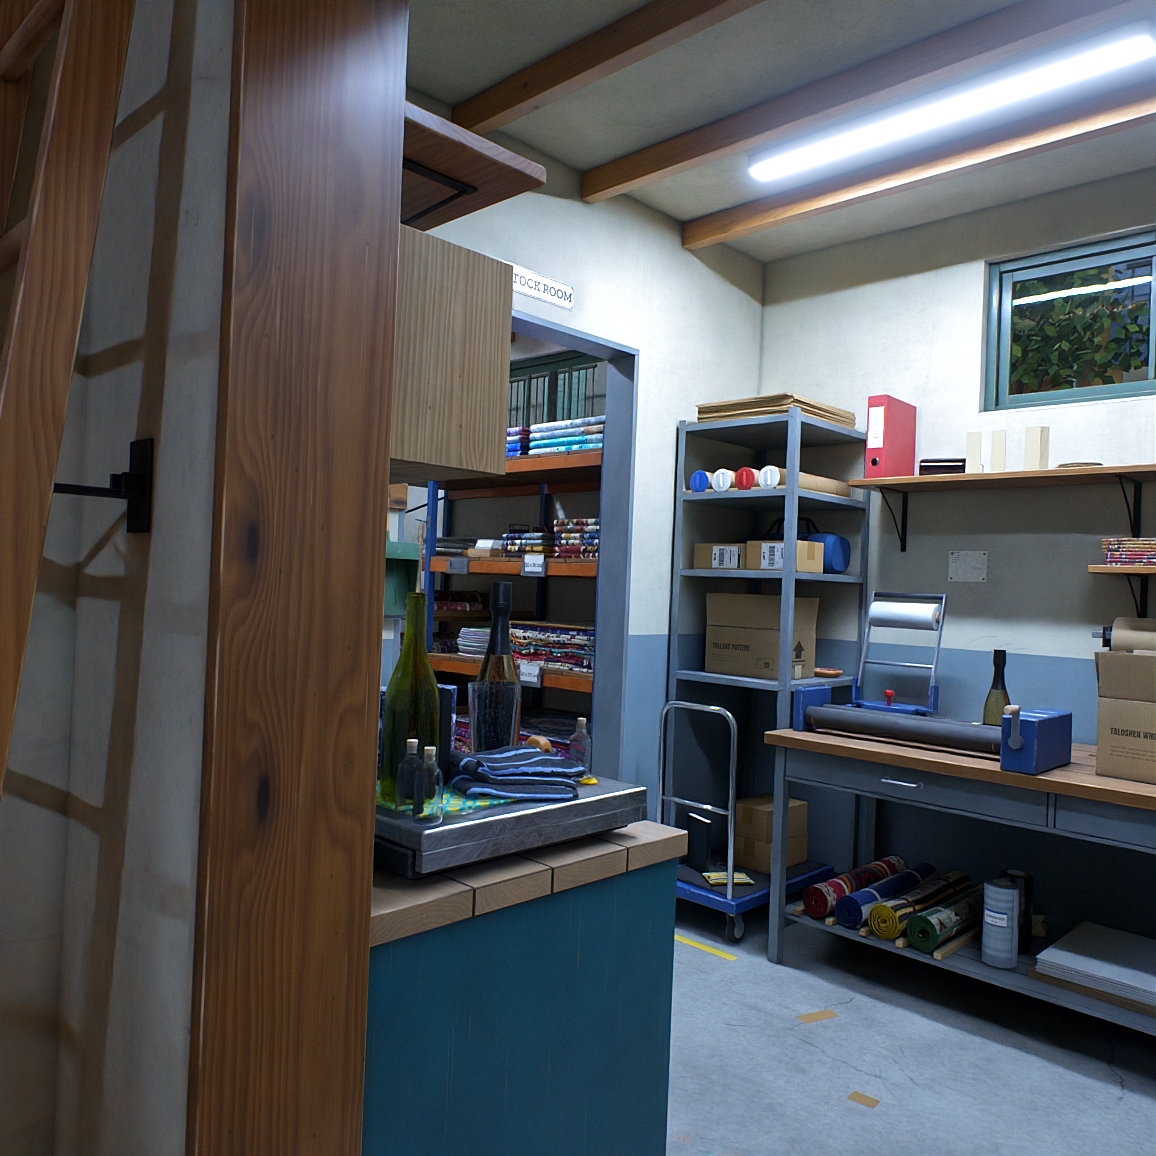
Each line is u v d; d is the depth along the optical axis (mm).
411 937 1181
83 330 1248
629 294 3612
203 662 971
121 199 1181
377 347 1078
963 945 3004
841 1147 2171
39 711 1220
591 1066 1429
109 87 887
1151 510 3156
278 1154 1012
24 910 1213
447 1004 1225
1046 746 2694
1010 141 2926
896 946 2983
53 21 1005
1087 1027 2838
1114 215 3266
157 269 1091
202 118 1018
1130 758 2619
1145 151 3081
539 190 3259
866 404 3897
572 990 1395
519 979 1317
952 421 3641
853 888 3310
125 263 1164
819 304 4068
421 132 1179
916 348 3753
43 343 851
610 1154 1466
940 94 2750
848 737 3207
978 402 3574
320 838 1040
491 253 3110
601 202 3486
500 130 3114
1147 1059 2652
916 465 3737
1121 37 2417
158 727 1045
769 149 3161
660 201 3635
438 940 1212
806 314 4111
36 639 1216
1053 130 2838
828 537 3752
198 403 1000
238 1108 978
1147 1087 2498
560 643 4045
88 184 875
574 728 4367
